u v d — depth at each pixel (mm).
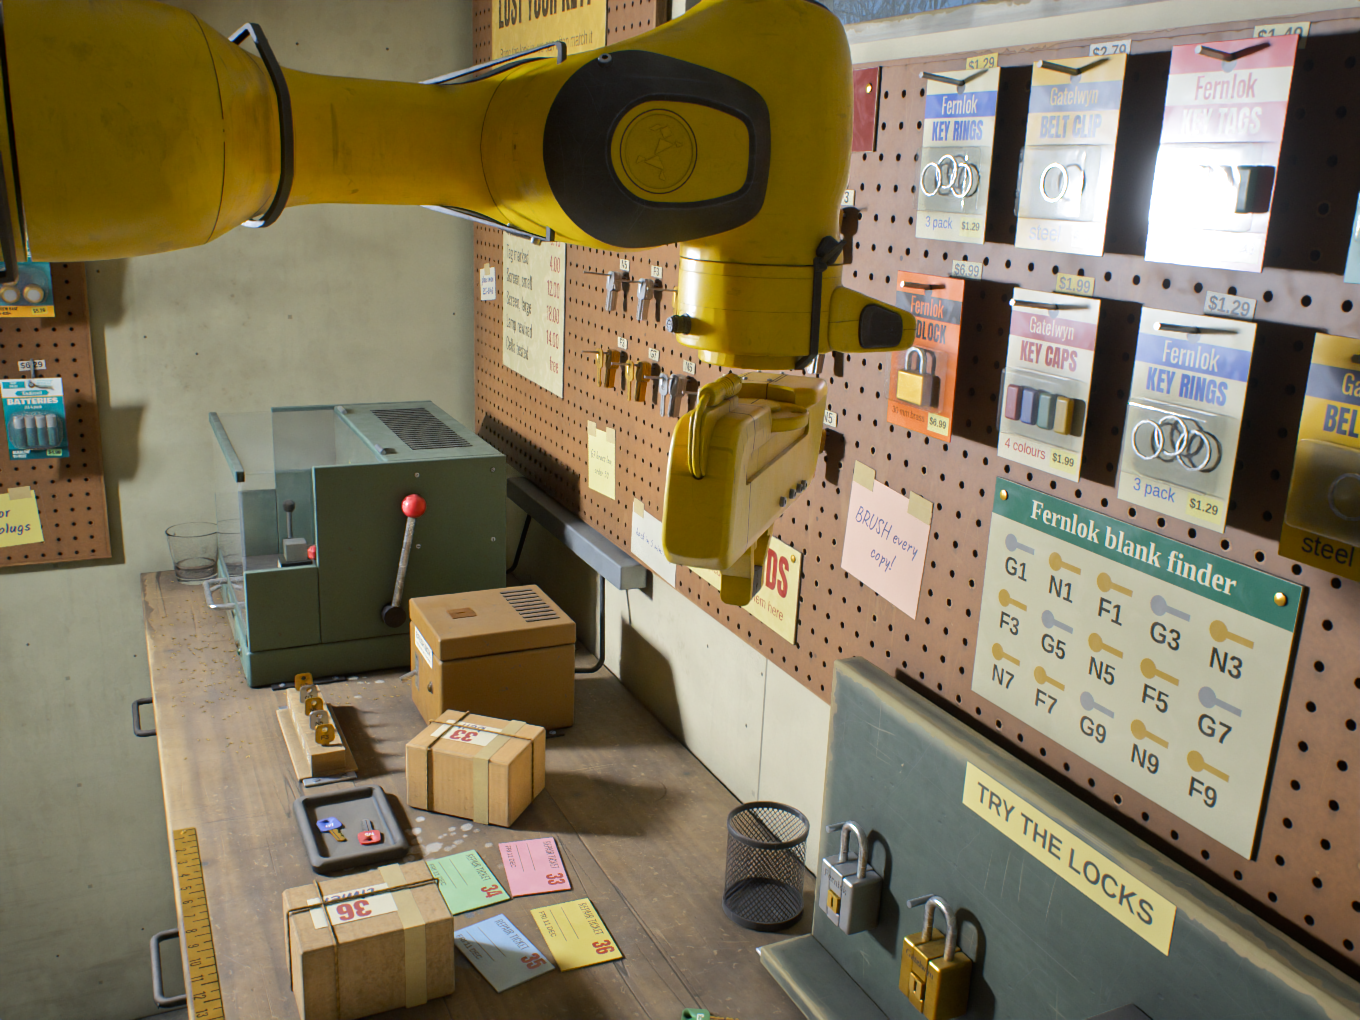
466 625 1508
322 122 585
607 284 1553
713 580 1384
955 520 977
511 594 1621
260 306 2079
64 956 2234
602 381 1655
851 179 1071
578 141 536
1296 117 673
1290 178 678
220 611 1928
